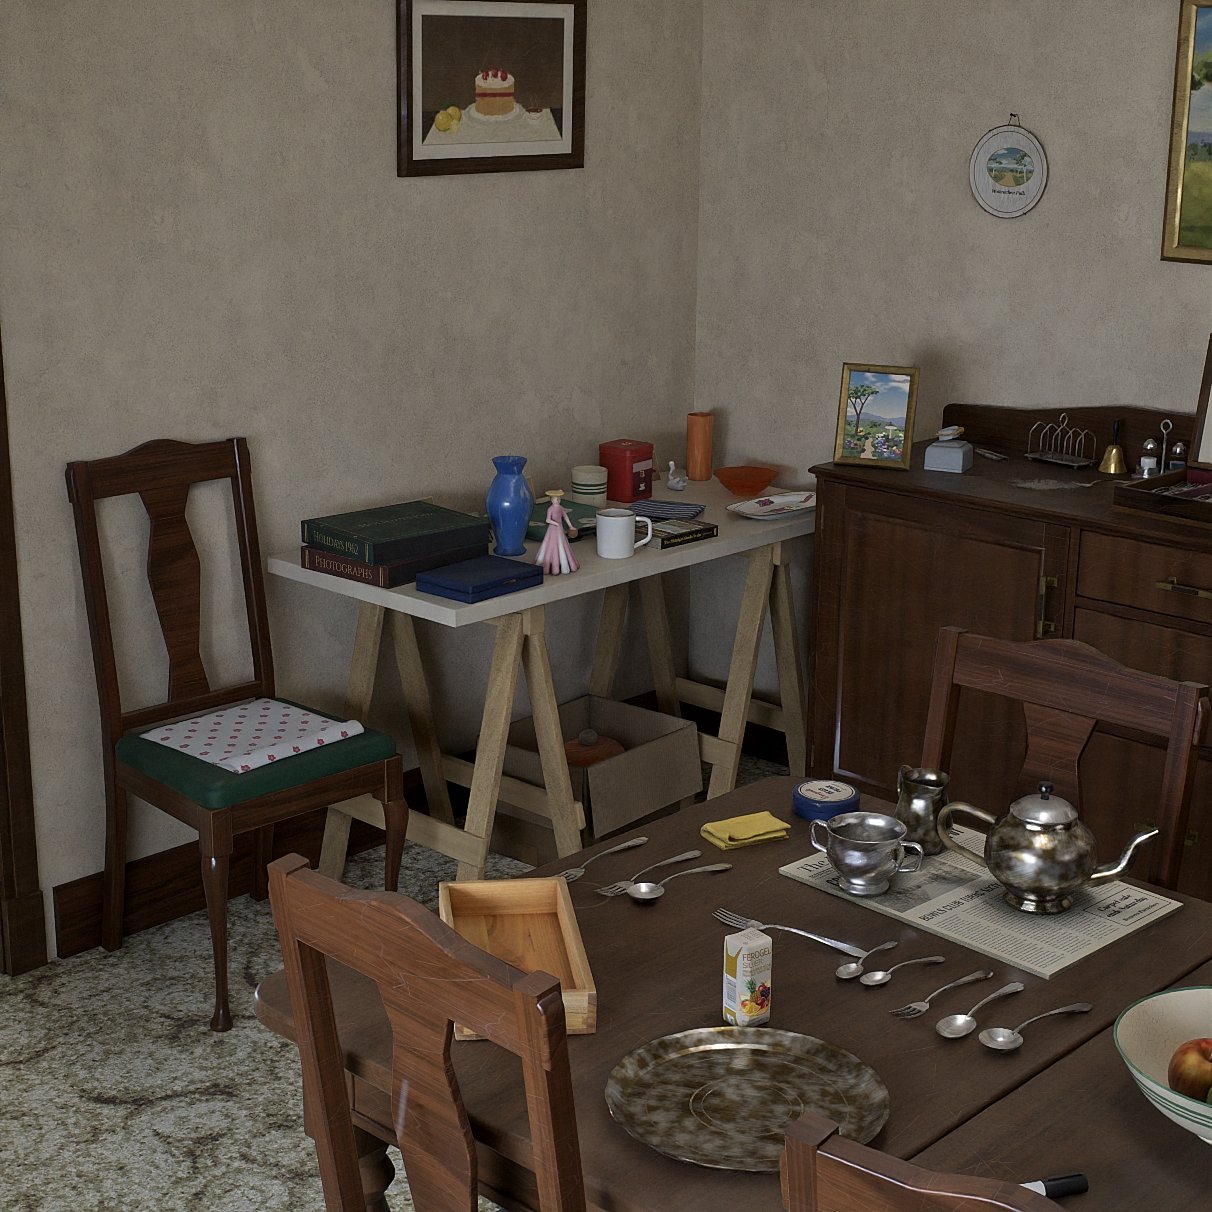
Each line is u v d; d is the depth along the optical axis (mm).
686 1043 2108
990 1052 2121
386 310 4337
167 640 3976
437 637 4637
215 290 4002
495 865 4501
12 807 3865
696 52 4903
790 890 2520
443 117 4340
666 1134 1946
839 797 2747
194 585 4011
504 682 4037
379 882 4402
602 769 4375
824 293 4801
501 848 4550
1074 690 2671
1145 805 3869
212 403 4049
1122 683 2624
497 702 4048
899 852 2475
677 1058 2091
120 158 3788
